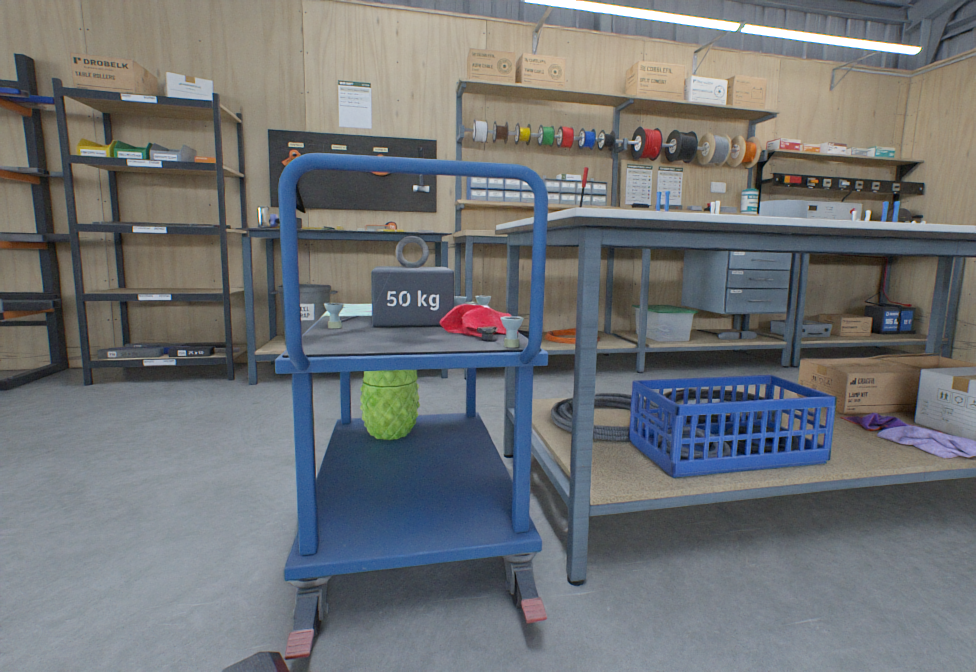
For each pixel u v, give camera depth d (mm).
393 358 1003
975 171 3863
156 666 974
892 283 4504
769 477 1339
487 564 1304
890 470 1412
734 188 4031
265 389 2836
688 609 1153
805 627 1107
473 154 3536
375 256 3544
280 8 3202
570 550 1223
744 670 989
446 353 1038
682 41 4115
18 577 1229
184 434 2142
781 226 1173
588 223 1065
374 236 2965
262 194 3327
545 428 1679
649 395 1433
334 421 2345
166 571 1250
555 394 2871
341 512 1228
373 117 3415
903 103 4356
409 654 1009
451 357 1029
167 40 3092
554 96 3498
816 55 4404
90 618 1096
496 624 1095
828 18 4394
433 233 3005
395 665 982
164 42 3090
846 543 1434
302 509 1035
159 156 2795
